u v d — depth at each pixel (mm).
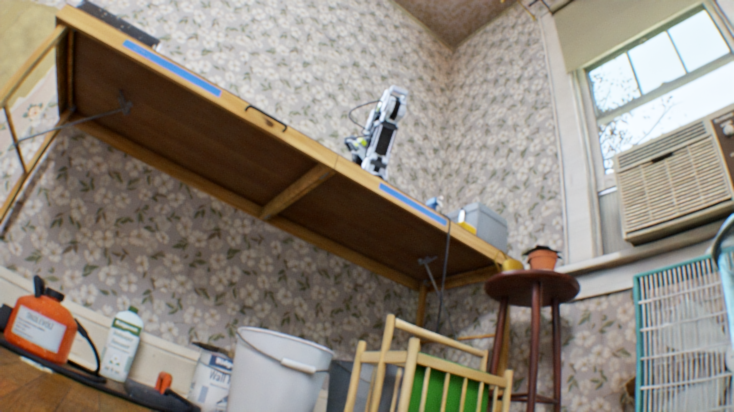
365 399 1055
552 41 1996
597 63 1764
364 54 2343
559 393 1117
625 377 1036
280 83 1908
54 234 1145
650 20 1428
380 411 849
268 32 1964
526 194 1758
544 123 1841
